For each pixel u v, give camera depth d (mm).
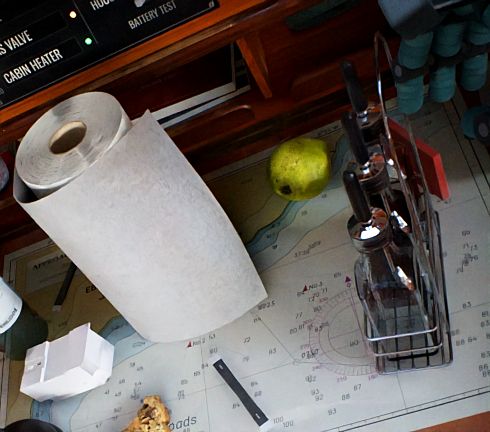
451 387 689
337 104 935
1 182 1136
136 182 720
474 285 731
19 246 1071
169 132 1004
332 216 850
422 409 691
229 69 1022
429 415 685
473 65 491
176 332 842
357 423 712
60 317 961
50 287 998
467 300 726
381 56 923
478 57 487
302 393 754
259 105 999
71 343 847
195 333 843
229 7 800
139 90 1088
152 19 807
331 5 999
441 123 849
